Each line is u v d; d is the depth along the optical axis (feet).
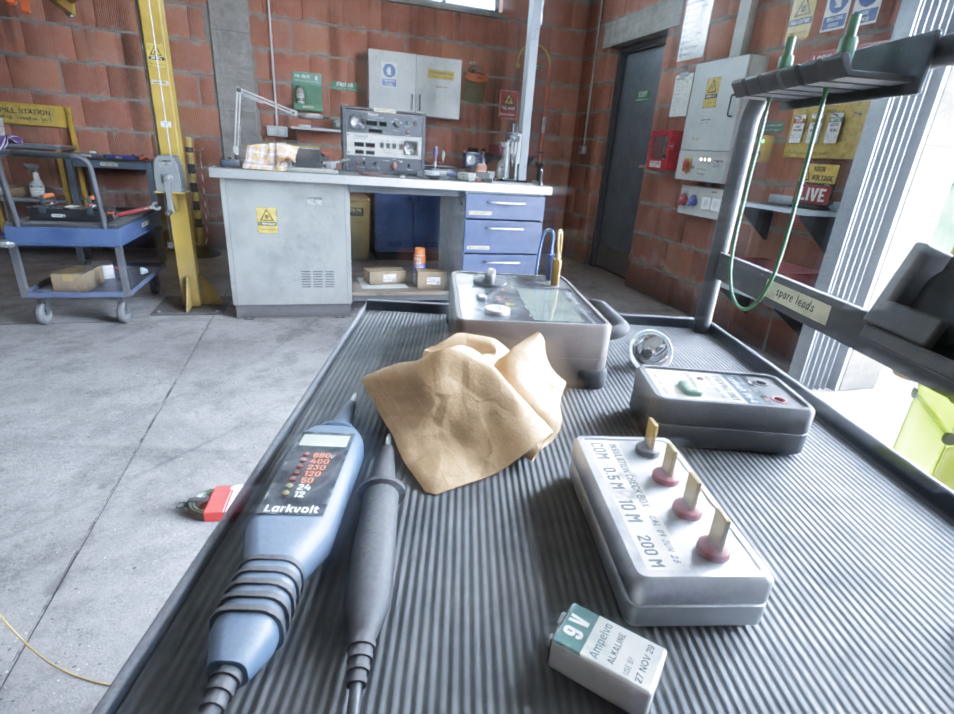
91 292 9.393
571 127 18.283
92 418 6.618
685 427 1.395
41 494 5.217
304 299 10.753
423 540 1.019
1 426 6.301
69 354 8.368
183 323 10.069
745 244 11.194
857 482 1.326
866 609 0.936
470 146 17.527
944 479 5.076
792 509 1.200
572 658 0.753
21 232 8.769
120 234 9.277
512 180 12.340
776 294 1.858
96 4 13.507
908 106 7.603
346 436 1.180
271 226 10.063
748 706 0.751
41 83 13.764
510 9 16.353
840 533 1.131
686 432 1.400
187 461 5.908
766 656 0.830
